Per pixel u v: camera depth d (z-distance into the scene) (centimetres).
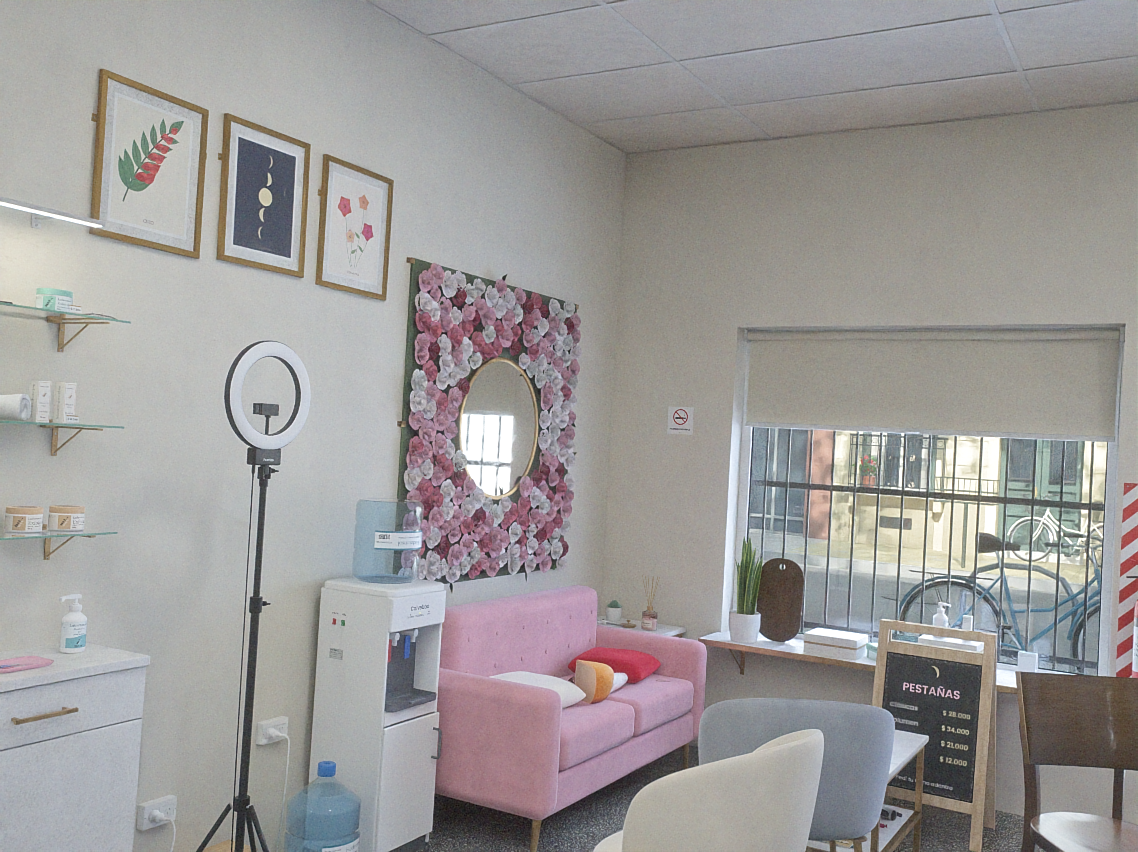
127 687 283.1
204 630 340.8
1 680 253.4
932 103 469.5
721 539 538.0
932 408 501.7
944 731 432.7
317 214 376.3
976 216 484.3
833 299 514.8
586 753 399.4
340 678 372.8
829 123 504.3
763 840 252.9
